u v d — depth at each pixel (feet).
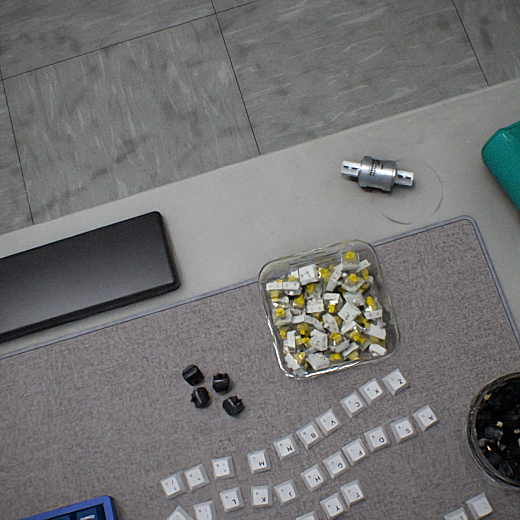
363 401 2.511
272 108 5.493
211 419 2.546
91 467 2.541
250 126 5.473
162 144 5.500
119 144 5.530
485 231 2.632
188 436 2.539
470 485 2.421
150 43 5.715
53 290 2.657
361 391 2.512
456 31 5.517
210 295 2.651
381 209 2.685
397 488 2.438
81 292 2.644
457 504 2.410
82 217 2.778
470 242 2.617
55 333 2.678
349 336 2.513
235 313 2.629
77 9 5.848
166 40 5.709
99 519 2.399
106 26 5.786
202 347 2.609
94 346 2.644
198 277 2.683
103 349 2.638
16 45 5.817
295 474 2.477
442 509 2.410
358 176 2.671
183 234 2.727
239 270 2.676
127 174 5.465
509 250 2.608
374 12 5.614
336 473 2.436
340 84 5.493
